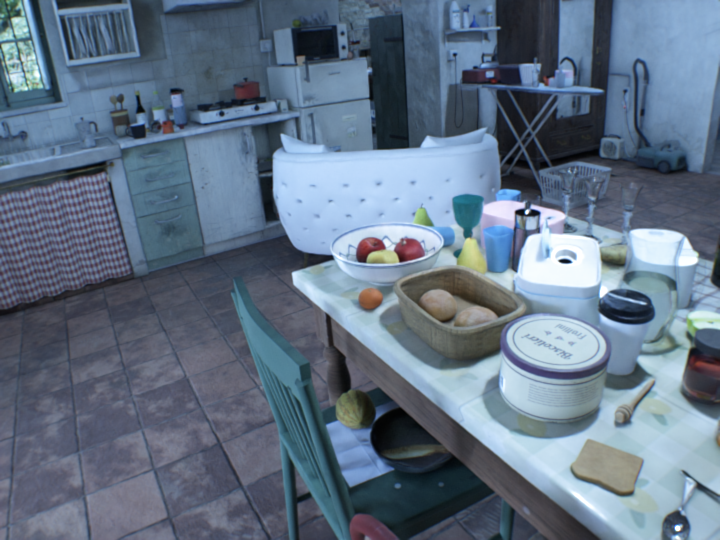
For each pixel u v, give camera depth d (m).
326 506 1.023
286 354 0.789
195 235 3.444
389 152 2.652
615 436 0.706
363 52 8.030
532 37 4.511
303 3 3.869
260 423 1.956
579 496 0.619
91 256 3.116
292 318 2.694
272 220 3.817
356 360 1.229
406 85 5.205
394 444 1.154
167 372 2.316
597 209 3.851
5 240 2.824
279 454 1.795
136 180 3.137
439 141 2.648
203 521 1.539
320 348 2.411
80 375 2.332
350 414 1.181
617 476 0.631
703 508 0.578
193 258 3.552
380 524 0.541
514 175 4.876
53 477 1.735
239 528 1.509
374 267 1.125
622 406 0.730
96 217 3.068
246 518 1.543
